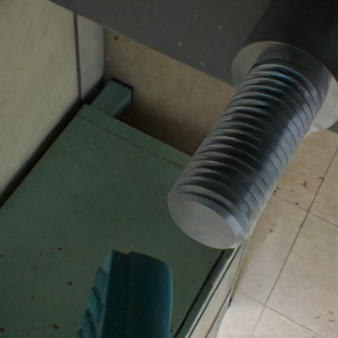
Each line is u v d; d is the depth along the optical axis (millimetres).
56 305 1418
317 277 1973
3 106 1389
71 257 1477
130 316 102
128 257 118
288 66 170
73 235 1505
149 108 1777
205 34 209
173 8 208
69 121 1728
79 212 1536
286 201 1777
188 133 1772
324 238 1814
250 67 180
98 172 1595
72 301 1425
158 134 1844
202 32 209
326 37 170
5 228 1503
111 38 1645
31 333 1384
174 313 1426
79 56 1584
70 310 1415
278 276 2082
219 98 1609
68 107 1683
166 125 1795
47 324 1396
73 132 1650
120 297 106
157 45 224
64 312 1412
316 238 1832
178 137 1807
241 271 2173
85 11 230
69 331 1391
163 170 1609
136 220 1535
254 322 2395
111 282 109
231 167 153
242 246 1614
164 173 1605
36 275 1450
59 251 1483
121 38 1627
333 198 1672
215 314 1803
